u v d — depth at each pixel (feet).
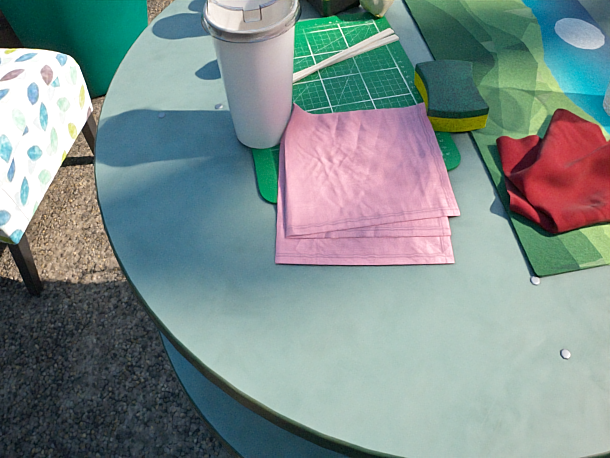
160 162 1.912
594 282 1.535
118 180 1.869
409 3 2.472
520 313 1.488
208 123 2.025
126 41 7.194
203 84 2.173
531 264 1.572
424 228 1.671
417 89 2.082
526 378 1.371
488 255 1.613
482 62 2.182
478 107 1.867
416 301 1.530
